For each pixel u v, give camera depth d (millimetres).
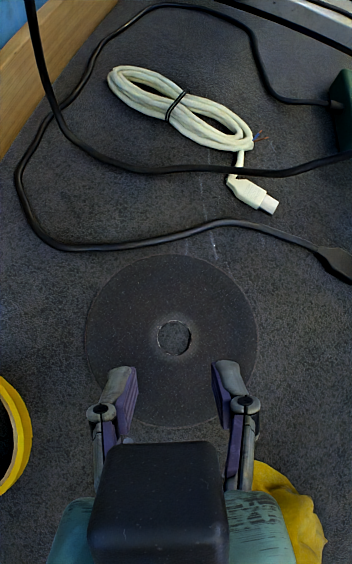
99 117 269
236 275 244
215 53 309
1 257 227
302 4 334
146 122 273
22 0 219
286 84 309
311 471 211
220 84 296
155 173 255
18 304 220
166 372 218
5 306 219
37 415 202
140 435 207
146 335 223
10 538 177
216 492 53
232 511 70
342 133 283
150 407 211
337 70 330
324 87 317
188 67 298
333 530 200
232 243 251
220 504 51
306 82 315
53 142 258
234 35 323
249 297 241
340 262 246
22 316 218
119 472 60
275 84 307
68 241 236
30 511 184
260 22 338
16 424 182
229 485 94
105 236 241
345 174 285
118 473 59
